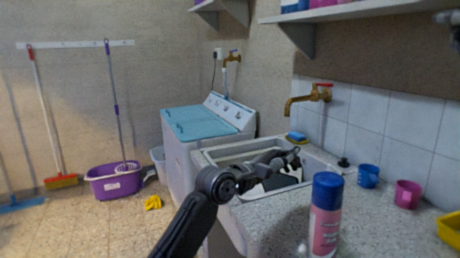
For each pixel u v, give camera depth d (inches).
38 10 81.92
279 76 53.78
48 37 84.68
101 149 100.29
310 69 44.77
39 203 89.65
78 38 87.89
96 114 96.34
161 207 86.17
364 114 35.50
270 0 52.87
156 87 102.11
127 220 80.21
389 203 29.31
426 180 29.13
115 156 103.04
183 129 64.32
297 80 48.00
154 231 75.21
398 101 30.82
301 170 43.96
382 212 27.84
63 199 92.36
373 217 27.11
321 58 41.97
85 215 83.11
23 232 76.48
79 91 92.20
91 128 96.94
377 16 32.09
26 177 92.98
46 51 85.46
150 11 94.14
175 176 73.13
